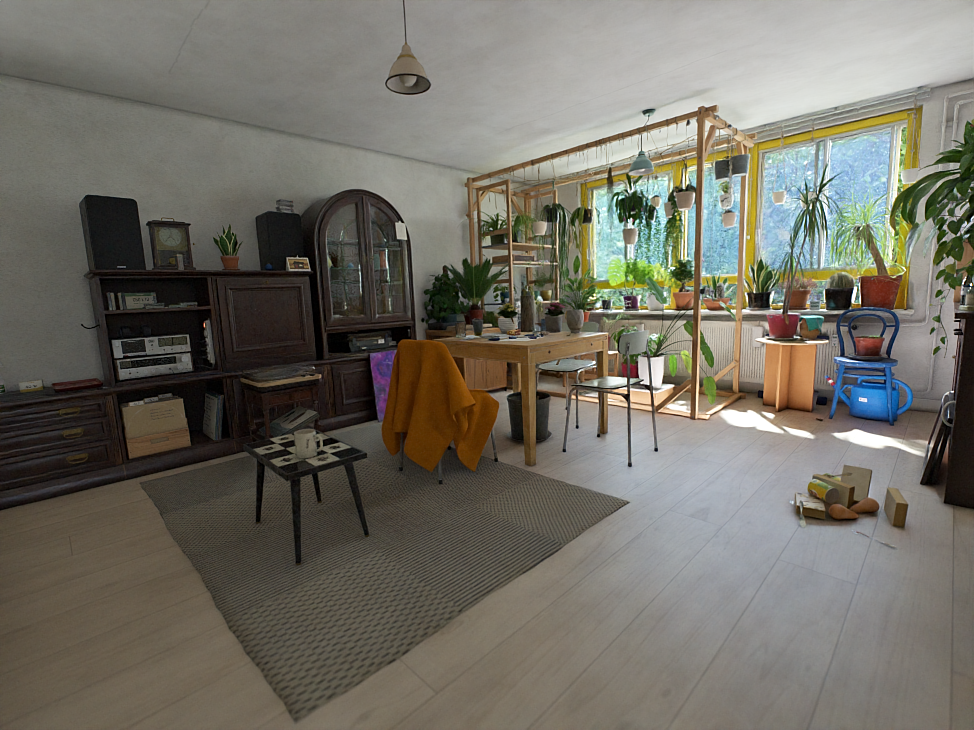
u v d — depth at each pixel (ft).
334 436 11.872
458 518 7.210
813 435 10.499
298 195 13.050
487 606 5.155
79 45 7.994
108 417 9.178
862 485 7.156
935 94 11.109
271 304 11.387
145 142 10.505
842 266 13.161
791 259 12.276
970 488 6.793
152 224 9.955
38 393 8.804
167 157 10.825
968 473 6.789
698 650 4.389
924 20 8.195
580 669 4.229
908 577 5.307
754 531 6.492
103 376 10.321
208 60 8.744
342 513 7.526
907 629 4.507
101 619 5.133
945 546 5.886
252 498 8.235
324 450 6.704
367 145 14.047
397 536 6.729
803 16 8.017
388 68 9.392
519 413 10.733
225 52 8.497
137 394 10.735
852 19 8.135
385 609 5.138
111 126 10.054
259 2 7.120
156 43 8.079
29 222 9.272
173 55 8.500
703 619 4.802
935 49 9.250
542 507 7.470
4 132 8.908
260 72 9.307
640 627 4.730
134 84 9.520
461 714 3.814
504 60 9.259
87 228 9.202
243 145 11.950
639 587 5.376
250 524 7.255
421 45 8.580
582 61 9.411
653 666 4.225
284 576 5.830
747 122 13.234
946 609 4.751
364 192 12.995
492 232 16.799
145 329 9.946
